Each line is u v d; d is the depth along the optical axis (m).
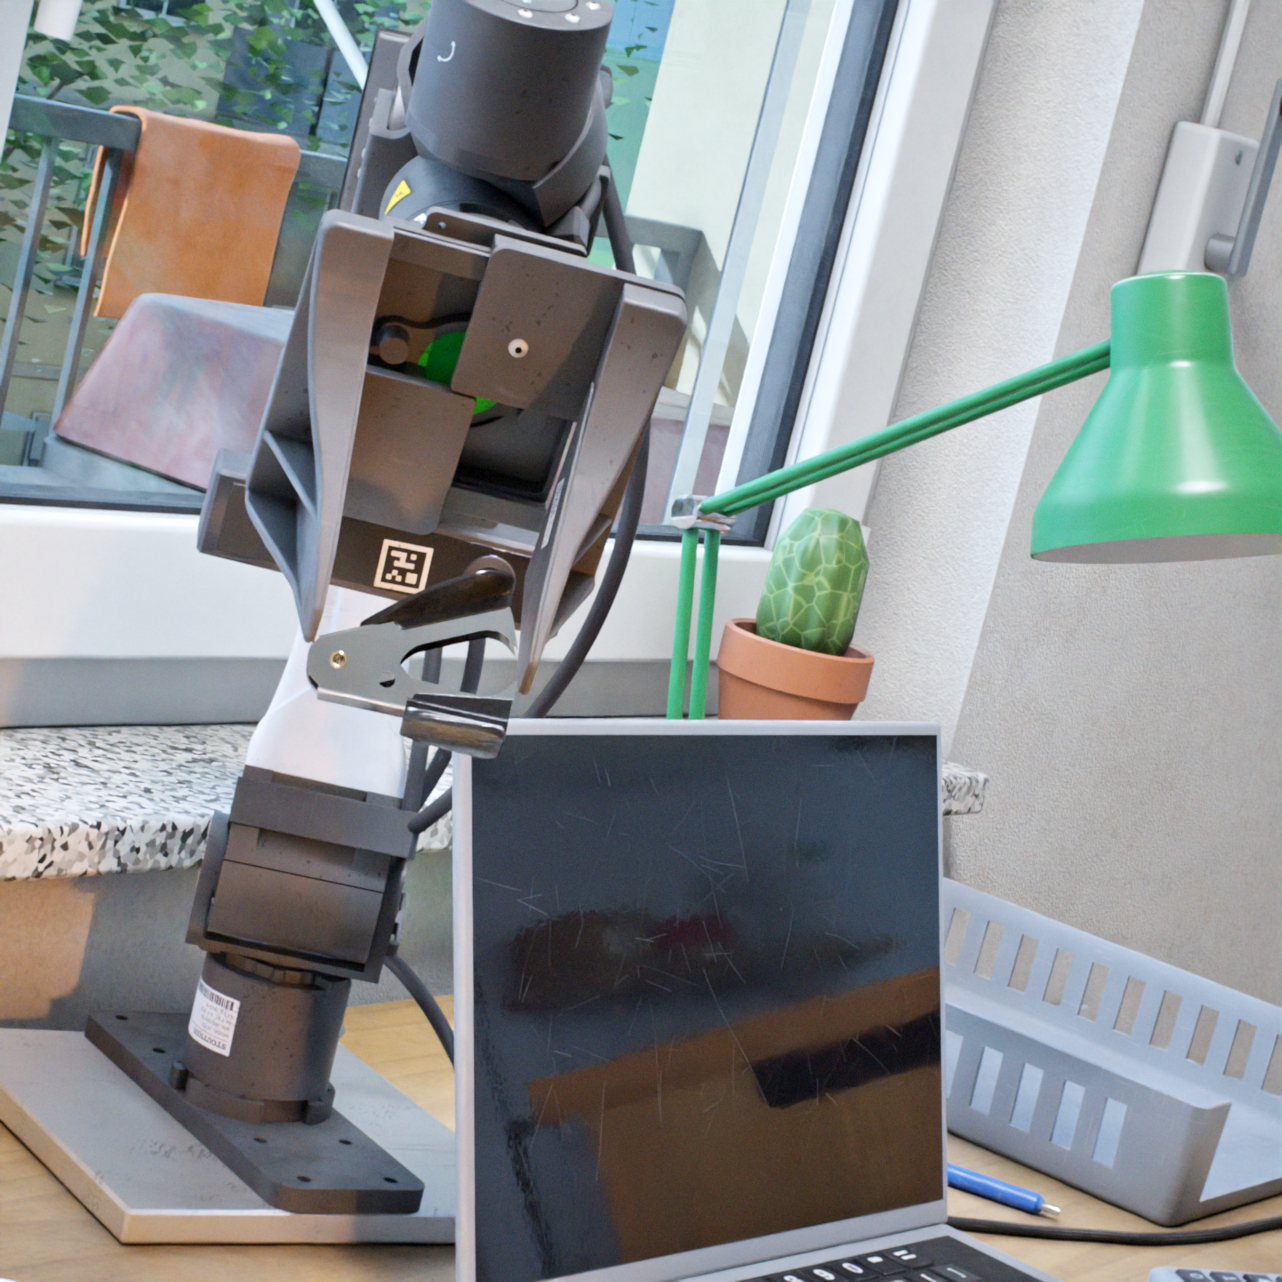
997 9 2.070
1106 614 2.203
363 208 1.114
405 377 0.995
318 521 0.949
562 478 0.989
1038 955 1.914
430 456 1.006
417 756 1.323
